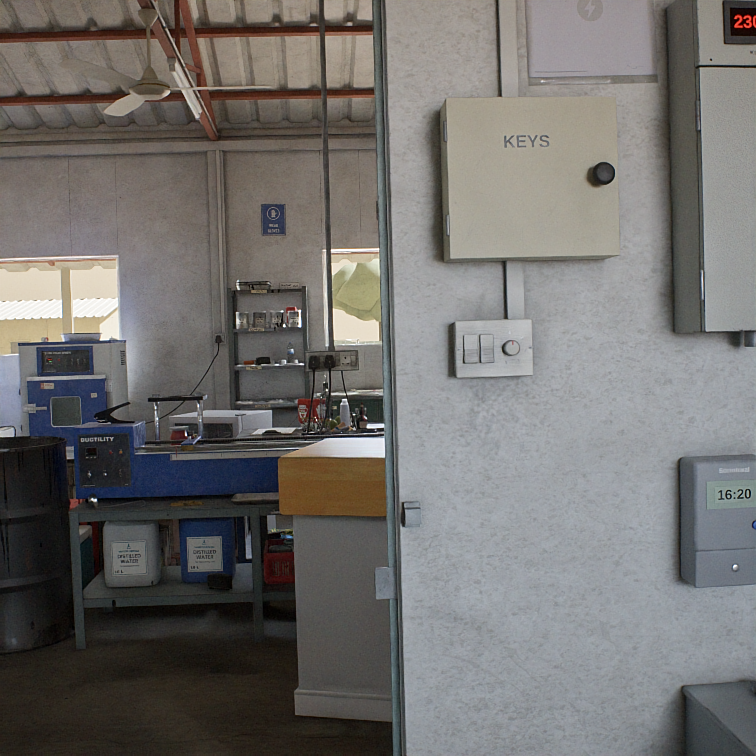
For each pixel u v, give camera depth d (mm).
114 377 7320
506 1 1481
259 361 7790
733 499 1485
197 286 7957
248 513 4113
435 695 1538
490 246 1436
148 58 4695
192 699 3485
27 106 7487
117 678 3721
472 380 1520
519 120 1430
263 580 4335
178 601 4111
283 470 3239
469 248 1434
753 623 1566
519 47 1502
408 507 1508
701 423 1546
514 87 1487
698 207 1418
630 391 1537
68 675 3763
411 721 1538
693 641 1561
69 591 4290
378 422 8096
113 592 4182
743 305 1412
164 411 7984
